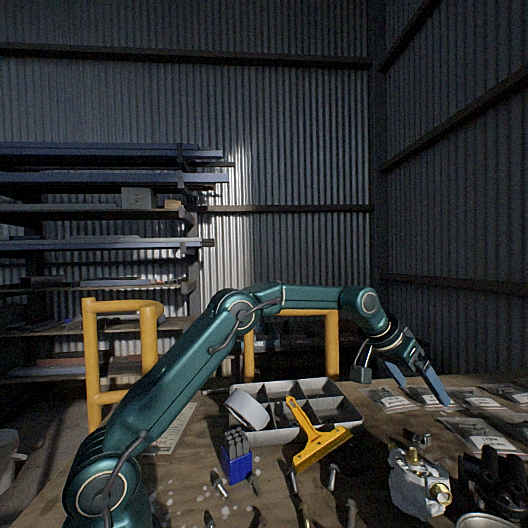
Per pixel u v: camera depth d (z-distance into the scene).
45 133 2.610
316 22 2.824
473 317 1.831
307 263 2.876
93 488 0.250
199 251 2.649
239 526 0.416
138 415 0.271
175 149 2.092
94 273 2.696
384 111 2.792
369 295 0.373
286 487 0.486
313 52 2.818
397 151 2.637
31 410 2.264
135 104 2.677
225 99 2.760
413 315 2.455
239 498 0.465
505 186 1.585
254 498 0.465
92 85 2.649
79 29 2.614
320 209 2.761
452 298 1.996
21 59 2.585
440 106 2.075
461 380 0.891
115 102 2.671
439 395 0.410
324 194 2.864
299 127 2.837
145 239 2.099
